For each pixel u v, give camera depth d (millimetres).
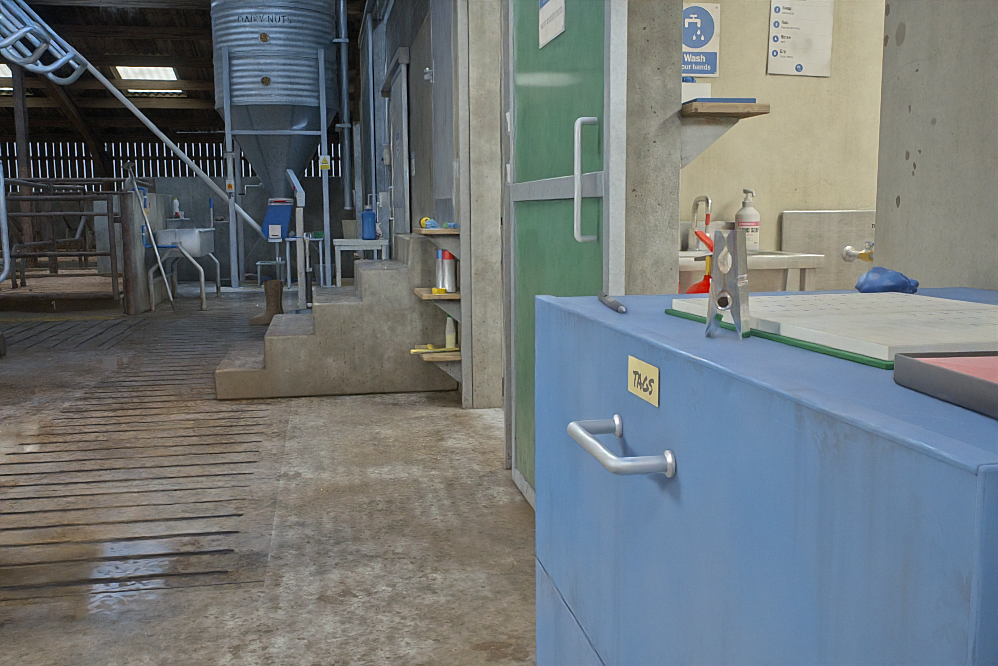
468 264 4715
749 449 503
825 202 3074
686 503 594
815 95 3021
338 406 4909
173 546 2871
